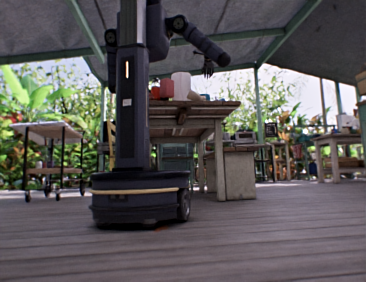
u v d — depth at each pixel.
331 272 0.577
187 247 0.812
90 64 4.498
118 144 1.211
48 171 2.608
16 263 0.713
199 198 2.357
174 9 3.449
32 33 3.400
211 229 1.056
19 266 0.687
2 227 1.256
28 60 3.979
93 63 4.553
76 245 0.878
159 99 1.818
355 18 4.078
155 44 1.375
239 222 1.180
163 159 3.045
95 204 1.151
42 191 4.552
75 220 1.388
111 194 1.093
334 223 1.090
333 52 5.046
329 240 0.835
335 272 0.576
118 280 0.573
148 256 0.734
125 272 0.619
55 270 0.648
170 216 1.131
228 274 0.585
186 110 1.754
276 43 4.999
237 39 4.510
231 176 2.133
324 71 5.852
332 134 3.976
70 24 3.349
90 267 0.661
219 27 4.195
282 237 0.892
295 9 4.105
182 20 1.427
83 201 2.449
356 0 3.740
